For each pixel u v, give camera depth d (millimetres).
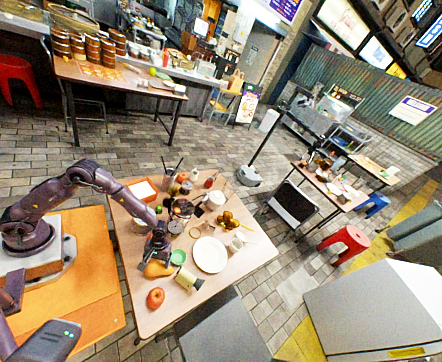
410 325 1087
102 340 1087
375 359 1195
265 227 2257
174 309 687
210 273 834
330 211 3119
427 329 1025
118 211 885
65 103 1974
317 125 4921
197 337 876
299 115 5277
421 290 1146
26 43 2077
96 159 2040
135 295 674
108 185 539
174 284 747
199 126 3607
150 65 2460
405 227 2817
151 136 2752
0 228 559
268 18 4832
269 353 941
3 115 2014
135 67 2391
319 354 1466
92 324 1108
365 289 1313
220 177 1391
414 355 1045
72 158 1928
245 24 4686
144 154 2398
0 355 336
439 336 979
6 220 555
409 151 4100
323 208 3106
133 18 4717
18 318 665
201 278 803
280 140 4798
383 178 3010
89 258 859
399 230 2872
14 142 1821
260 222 2286
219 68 4821
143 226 793
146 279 723
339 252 2434
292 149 4646
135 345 1106
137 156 2320
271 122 4573
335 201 1810
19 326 653
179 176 1154
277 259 1973
